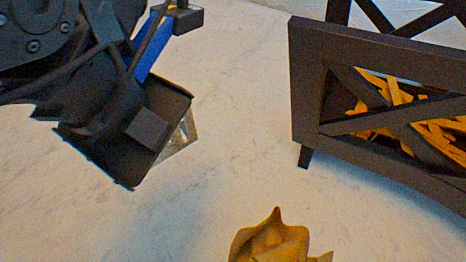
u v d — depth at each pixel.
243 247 0.376
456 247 0.396
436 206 0.427
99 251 0.393
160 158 0.326
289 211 0.418
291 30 0.338
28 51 0.137
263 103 0.623
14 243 0.422
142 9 0.265
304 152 0.479
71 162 0.503
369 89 0.342
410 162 0.375
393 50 0.286
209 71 0.730
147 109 0.236
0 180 0.495
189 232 0.398
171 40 0.876
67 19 0.164
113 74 0.216
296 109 0.420
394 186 0.447
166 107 0.259
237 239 0.345
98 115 0.198
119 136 0.236
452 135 0.450
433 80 0.283
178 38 0.885
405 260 0.378
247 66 0.743
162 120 0.237
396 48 0.284
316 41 0.329
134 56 0.227
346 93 0.546
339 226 0.399
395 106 0.335
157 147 0.232
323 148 0.443
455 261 0.387
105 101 0.208
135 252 0.385
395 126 0.355
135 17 0.244
